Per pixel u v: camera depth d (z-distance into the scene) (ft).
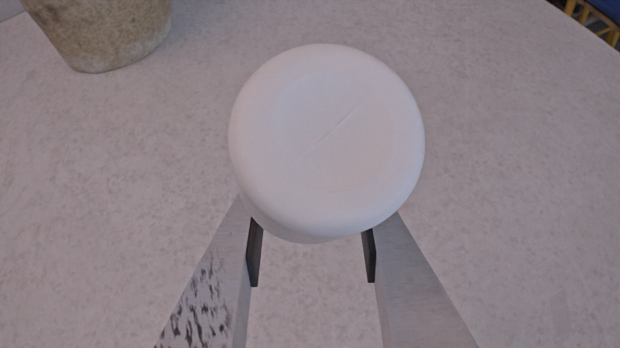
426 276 0.380
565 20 2.096
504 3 2.169
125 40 1.765
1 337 1.116
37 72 1.909
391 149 0.289
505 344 1.109
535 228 1.331
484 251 1.290
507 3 2.171
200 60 1.878
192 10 2.145
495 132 1.586
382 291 0.377
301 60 0.292
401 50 1.890
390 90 0.296
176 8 2.168
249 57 1.877
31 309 1.181
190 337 0.334
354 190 0.281
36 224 1.374
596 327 1.111
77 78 1.852
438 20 2.043
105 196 1.443
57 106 1.742
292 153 0.284
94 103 1.738
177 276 1.262
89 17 1.571
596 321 1.123
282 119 0.287
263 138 0.280
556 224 1.336
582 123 1.616
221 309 0.358
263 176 0.277
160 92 1.758
